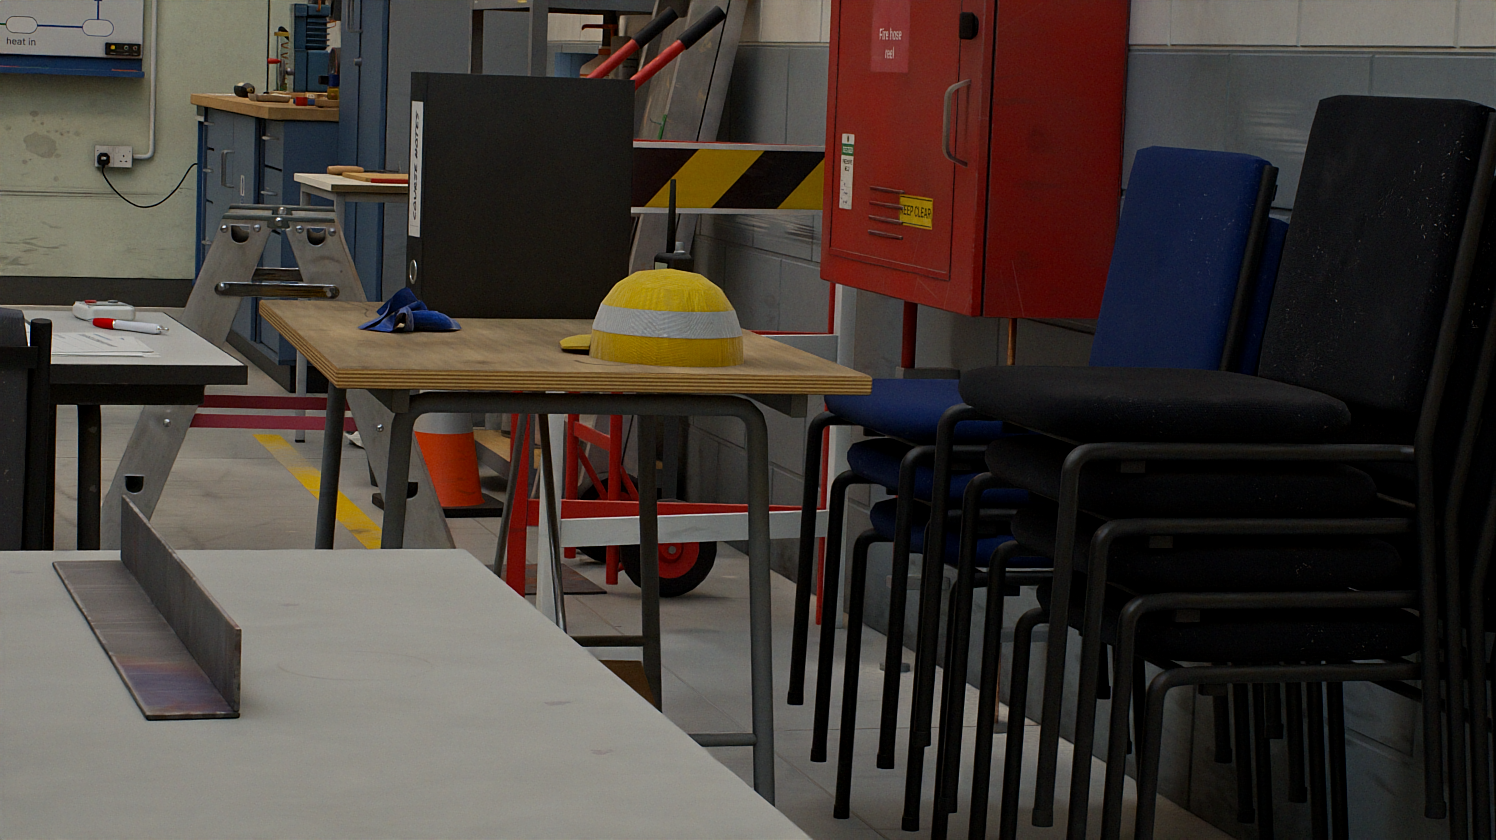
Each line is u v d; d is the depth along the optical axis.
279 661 1.515
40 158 12.928
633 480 6.827
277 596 1.695
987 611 3.900
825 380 3.572
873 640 6.035
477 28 8.072
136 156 13.006
